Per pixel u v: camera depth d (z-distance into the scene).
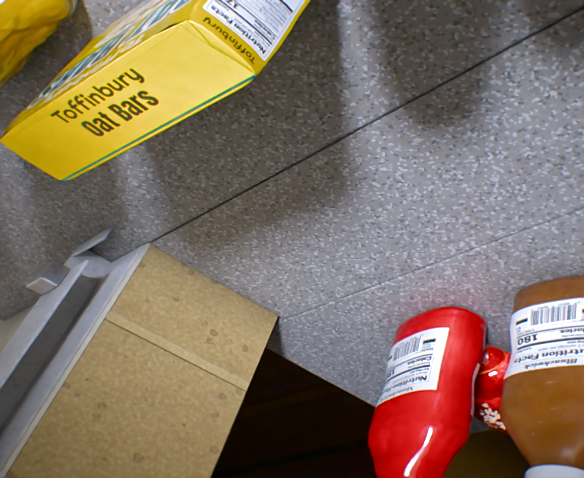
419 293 0.679
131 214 0.675
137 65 0.373
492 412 0.709
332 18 0.481
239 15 0.368
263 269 0.698
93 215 0.687
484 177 0.558
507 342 0.709
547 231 0.588
